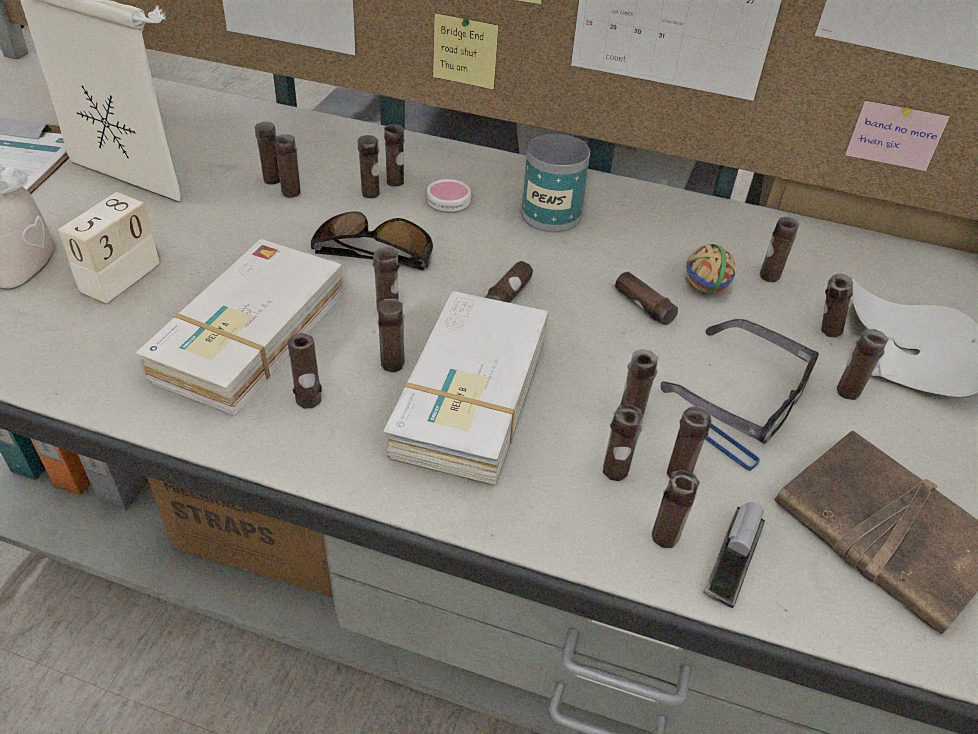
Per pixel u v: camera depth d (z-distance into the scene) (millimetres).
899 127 1028
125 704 1475
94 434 823
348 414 859
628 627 730
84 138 1123
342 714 1484
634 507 792
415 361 920
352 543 787
